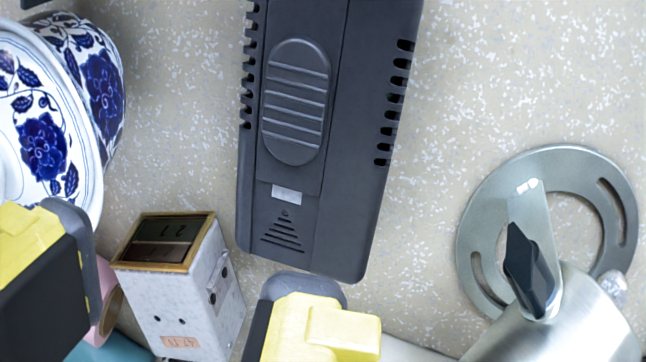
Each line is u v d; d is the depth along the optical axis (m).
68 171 0.176
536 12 0.178
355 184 0.195
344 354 0.067
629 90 0.181
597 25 0.173
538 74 0.190
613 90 0.184
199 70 0.224
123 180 0.268
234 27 0.210
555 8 0.175
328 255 0.216
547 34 0.181
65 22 0.184
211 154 0.245
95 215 0.190
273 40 0.174
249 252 0.226
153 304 0.252
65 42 0.176
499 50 0.189
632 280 0.227
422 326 0.272
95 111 0.182
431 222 0.237
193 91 0.230
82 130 0.174
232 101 0.228
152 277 0.241
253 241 0.225
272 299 0.075
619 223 0.213
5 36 0.160
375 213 0.201
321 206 0.204
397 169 0.227
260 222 0.219
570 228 0.221
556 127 0.199
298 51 0.170
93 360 0.313
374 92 0.175
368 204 0.198
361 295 0.270
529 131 0.203
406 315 0.270
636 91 0.181
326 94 0.176
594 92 0.187
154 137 0.248
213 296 0.250
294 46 0.170
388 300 0.267
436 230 0.239
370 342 0.067
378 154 0.186
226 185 0.253
